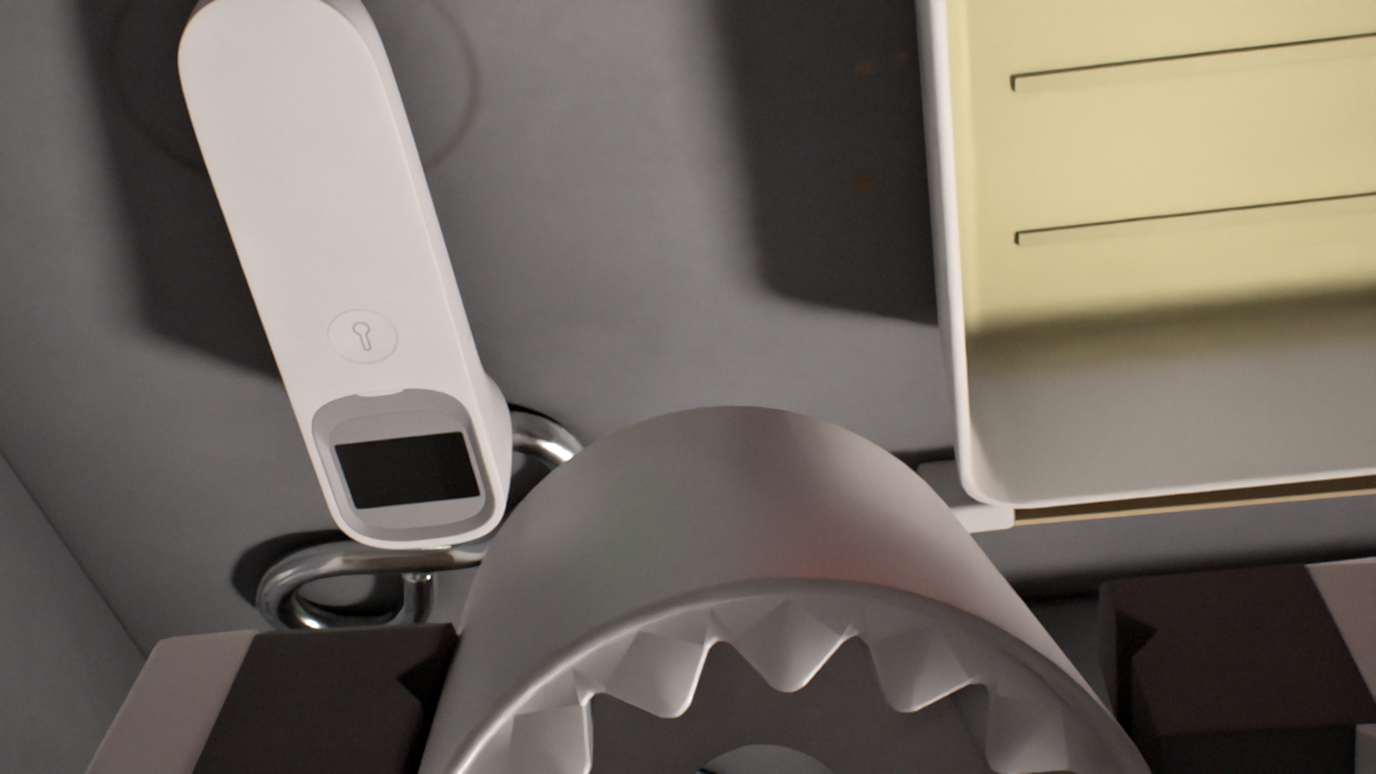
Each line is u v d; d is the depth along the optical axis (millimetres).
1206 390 450
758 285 456
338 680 98
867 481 102
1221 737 88
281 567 529
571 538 96
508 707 78
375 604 557
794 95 410
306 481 510
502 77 403
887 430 500
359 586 549
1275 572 100
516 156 421
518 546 106
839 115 414
